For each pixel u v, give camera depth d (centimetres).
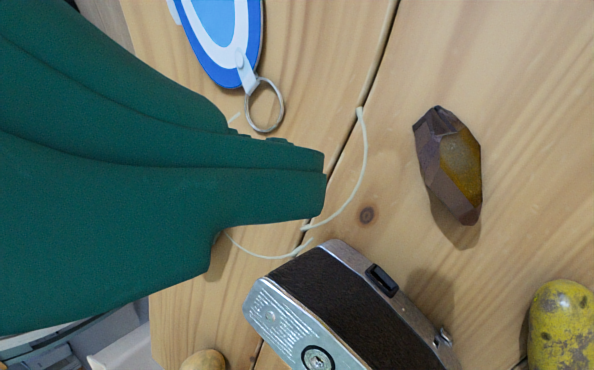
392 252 17.2
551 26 9.5
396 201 15.3
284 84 13.5
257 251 21.3
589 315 11.3
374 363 13.1
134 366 151.5
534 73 10.0
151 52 15.7
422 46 10.7
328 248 16.1
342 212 17.0
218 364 28.7
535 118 10.5
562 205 11.6
